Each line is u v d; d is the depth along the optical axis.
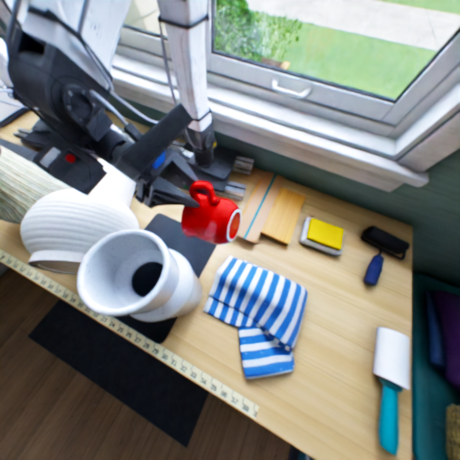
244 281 0.407
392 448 0.310
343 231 0.508
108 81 0.203
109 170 0.407
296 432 0.340
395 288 0.467
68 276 0.446
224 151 0.600
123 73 0.553
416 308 0.600
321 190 0.597
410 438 0.344
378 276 0.450
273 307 0.385
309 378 0.376
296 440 0.335
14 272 1.282
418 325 0.578
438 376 0.524
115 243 0.182
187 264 0.255
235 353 0.390
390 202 0.524
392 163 0.425
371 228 0.506
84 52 0.178
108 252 0.183
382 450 0.335
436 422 0.478
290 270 0.476
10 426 0.945
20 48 0.175
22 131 0.610
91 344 1.108
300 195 0.561
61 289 0.432
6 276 1.267
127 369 1.061
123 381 1.037
